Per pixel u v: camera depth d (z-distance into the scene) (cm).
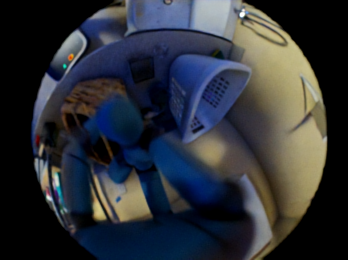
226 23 15.6
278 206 32.1
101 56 12.7
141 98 38.8
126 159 5.5
